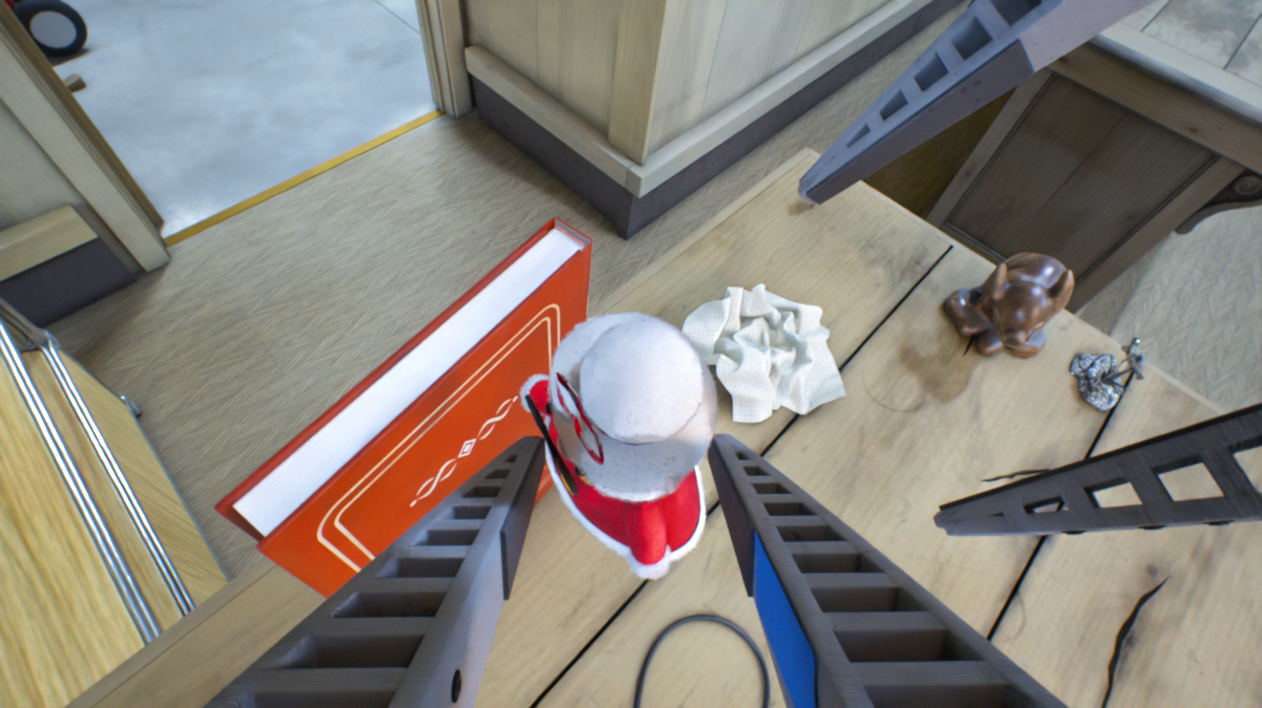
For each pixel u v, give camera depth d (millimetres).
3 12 1320
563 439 137
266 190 1970
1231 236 2308
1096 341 742
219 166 2011
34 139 1390
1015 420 669
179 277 1760
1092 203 1659
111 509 1088
